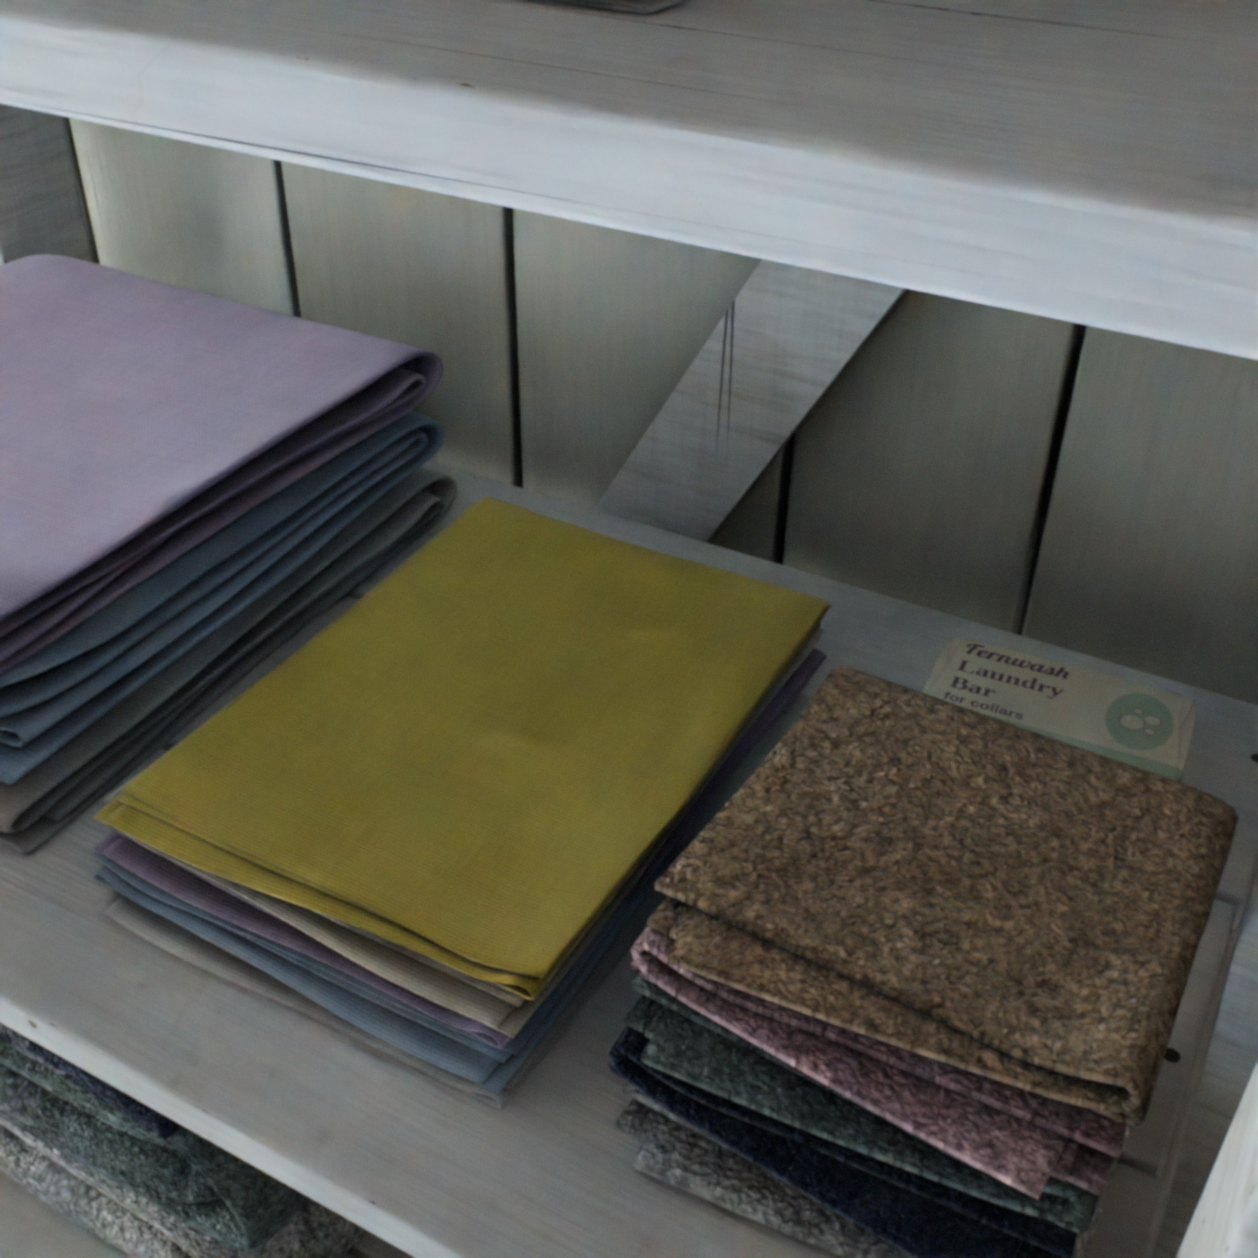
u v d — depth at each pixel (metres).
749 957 0.401
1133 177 0.183
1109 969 0.394
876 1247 0.417
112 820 0.508
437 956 0.457
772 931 0.405
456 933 0.463
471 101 0.219
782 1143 0.422
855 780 0.459
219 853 0.495
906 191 0.192
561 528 0.661
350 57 0.230
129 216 0.875
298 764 0.532
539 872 0.487
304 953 0.488
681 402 0.719
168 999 0.500
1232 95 0.216
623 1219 0.433
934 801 0.451
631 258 0.713
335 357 0.685
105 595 0.561
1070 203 0.182
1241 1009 0.657
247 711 0.556
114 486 0.600
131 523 0.568
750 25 0.250
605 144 0.211
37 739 0.549
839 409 0.698
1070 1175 0.376
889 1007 0.387
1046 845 0.435
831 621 0.692
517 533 0.661
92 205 0.887
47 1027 0.493
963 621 0.693
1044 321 0.625
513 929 0.463
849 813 0.446
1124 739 0.572
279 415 0.641
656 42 0.239
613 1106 0.466
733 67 0.227
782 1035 0.404
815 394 0.678
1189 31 0.249
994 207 0.187
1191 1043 0.489
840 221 0.199
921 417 0.678
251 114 0.242
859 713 0.485
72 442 0.636
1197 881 0.421
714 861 0.427
